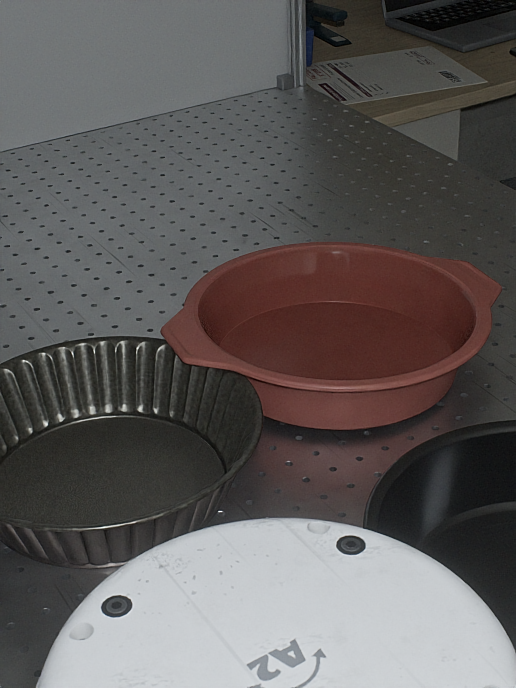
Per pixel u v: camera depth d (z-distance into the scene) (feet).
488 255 4.069
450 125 6.574
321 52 7.136
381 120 6.219
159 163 4.864
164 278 4.013
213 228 4.328
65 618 2.658
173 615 1.298
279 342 3.551
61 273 4.071
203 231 4.310
